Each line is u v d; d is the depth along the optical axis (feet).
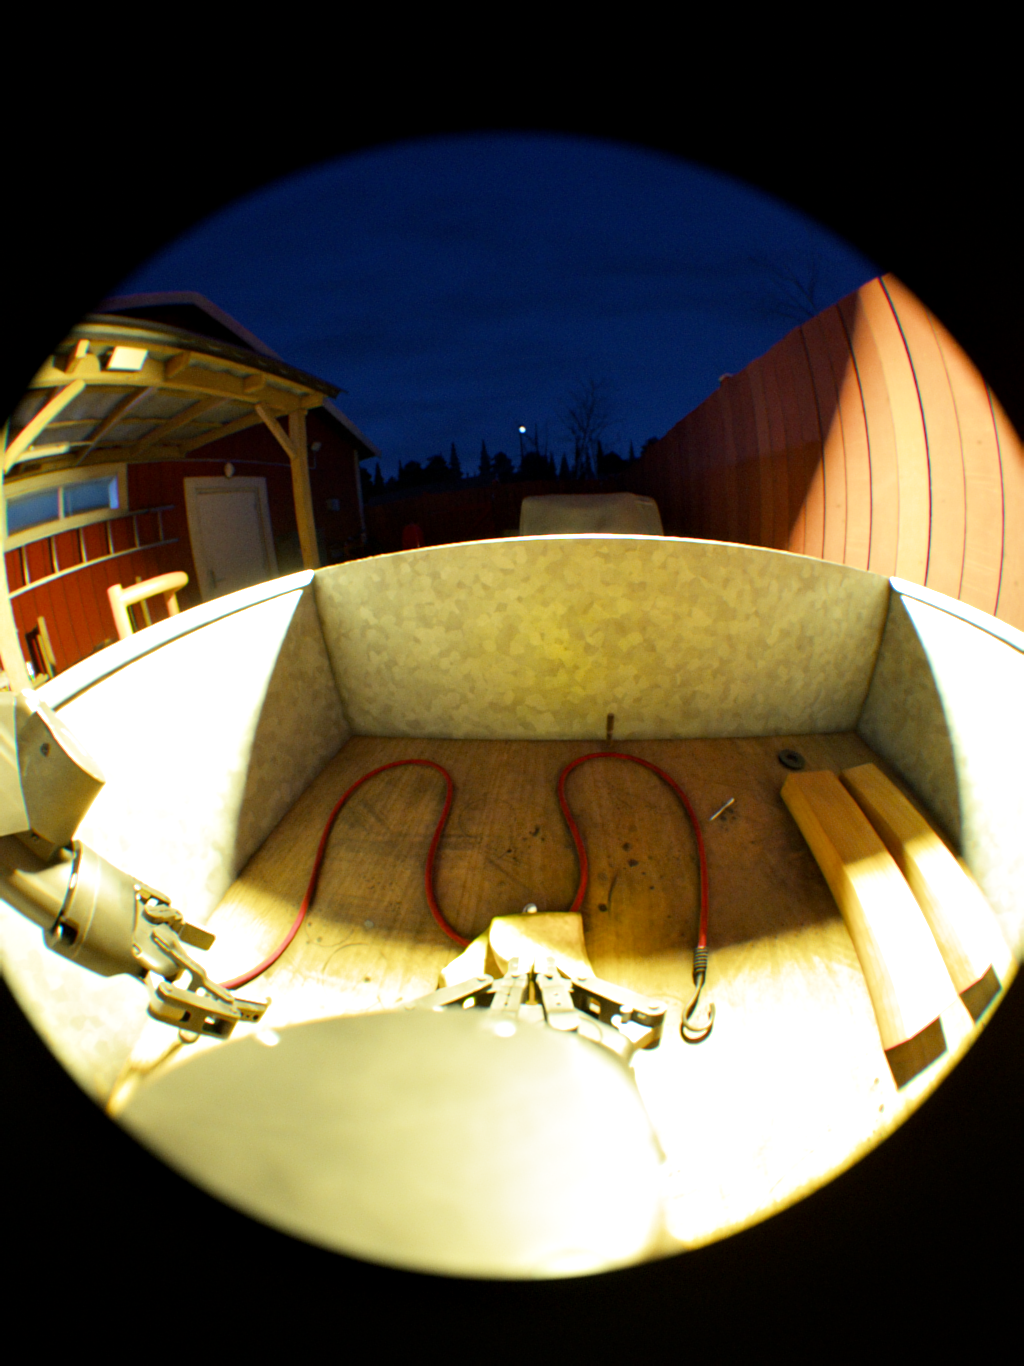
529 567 1.481
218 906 0.897
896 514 1.306
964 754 0.587
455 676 1.792
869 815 0.892
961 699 0.624
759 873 0.935
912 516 1.128
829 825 0.888
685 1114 0.323
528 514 4.783
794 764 1.374
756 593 1.340
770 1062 0.361
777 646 1.433
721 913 0.845
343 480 14.809
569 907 0.984
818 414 1.776
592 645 1.610
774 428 2.643
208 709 1.016
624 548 1.375
